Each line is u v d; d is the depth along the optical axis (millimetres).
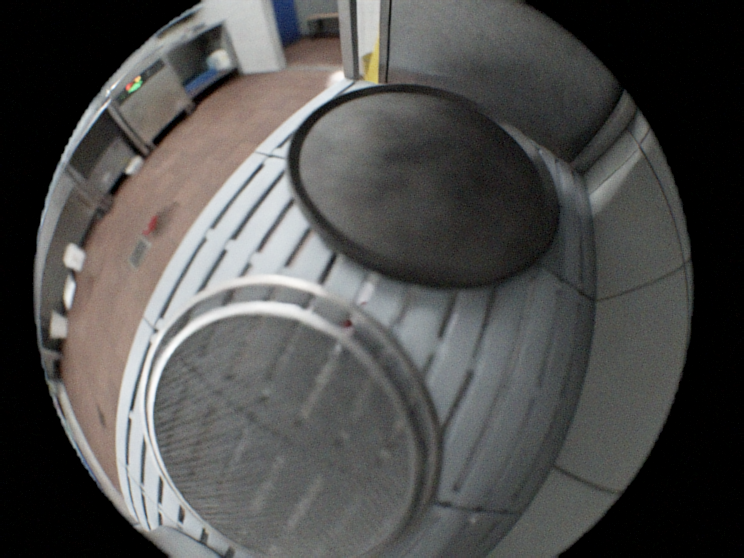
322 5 1317
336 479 134
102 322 785
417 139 204
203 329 167
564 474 102
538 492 115
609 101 91
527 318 171
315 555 107
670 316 51
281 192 208
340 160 195
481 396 150
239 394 153
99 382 670
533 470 126
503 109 259
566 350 156
